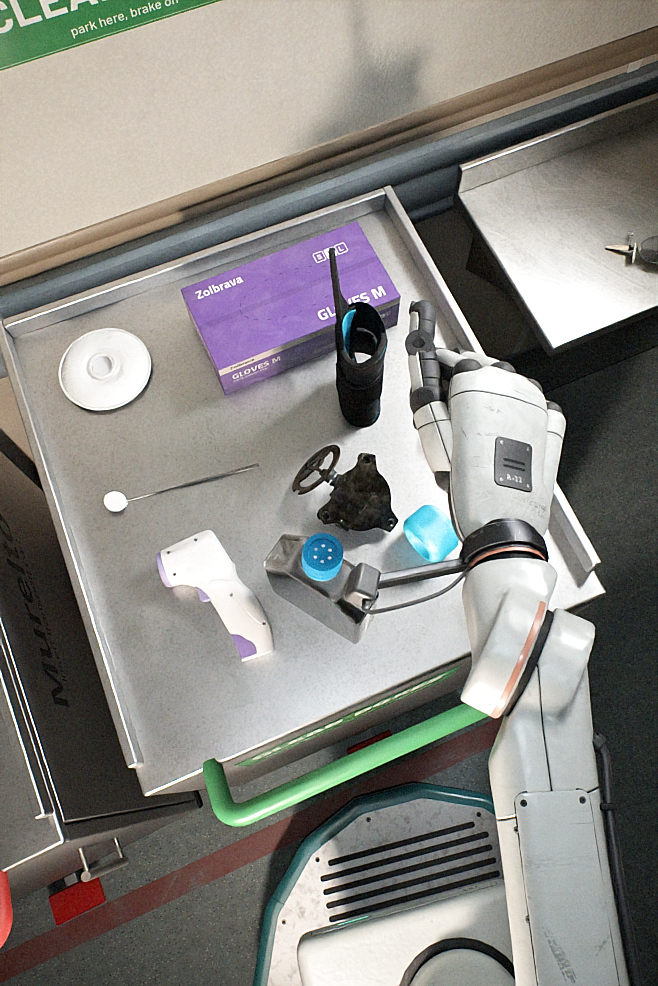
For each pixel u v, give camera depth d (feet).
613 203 3.748
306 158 3.403
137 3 2.323
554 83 3.647
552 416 2.095
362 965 3.168
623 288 3.575
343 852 4.635
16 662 2.888
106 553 2.944
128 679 2.776
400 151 3.653
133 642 2.823
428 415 2.034
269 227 3.359
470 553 1.878
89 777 3.136
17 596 3.245
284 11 2.751
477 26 3.180
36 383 3.208
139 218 3.302
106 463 3.077
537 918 1.514
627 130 3.901
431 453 2.015
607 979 1.466
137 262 3.474
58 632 3.613
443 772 5.591
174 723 2.721
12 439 4.427
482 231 3.698
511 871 1.576
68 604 4.023
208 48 2.754
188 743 2.696
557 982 1.470
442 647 2.806
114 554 2.943
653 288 3.573
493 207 3.747
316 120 3.264
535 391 2.054
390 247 3.433
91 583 2.903
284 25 2.801
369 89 3.236
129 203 3.236
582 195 3.767
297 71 3.003
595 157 3.850
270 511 2.998
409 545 2.944
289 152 3.361
